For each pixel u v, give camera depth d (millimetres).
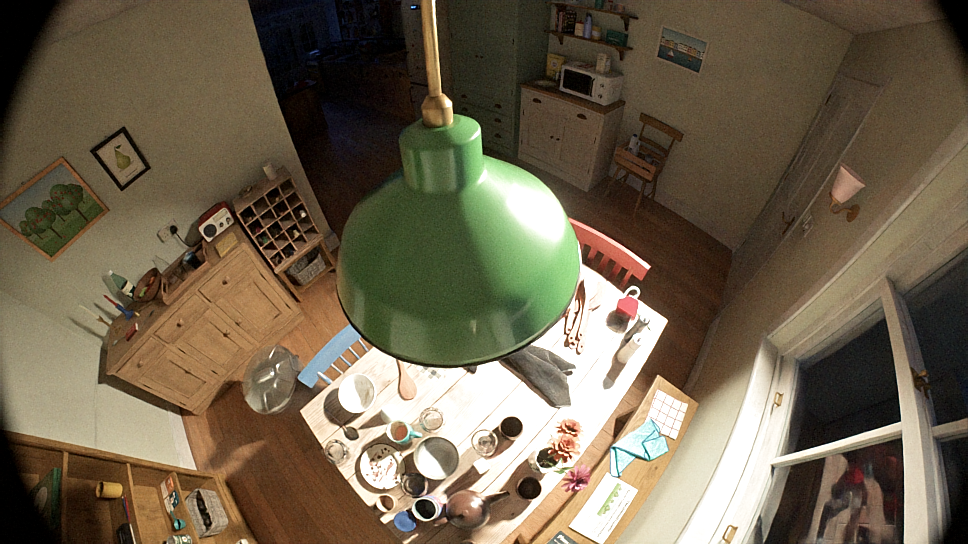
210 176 1271
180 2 565
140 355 913
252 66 1114
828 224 784
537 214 355
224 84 1039
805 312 769
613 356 1113
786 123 1451
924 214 289
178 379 1211
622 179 3053
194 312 1198
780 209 1529
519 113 2924
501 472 859
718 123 1930
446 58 2905
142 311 995
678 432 1154
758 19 1119
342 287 355
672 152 2448
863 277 519
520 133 3052
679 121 2199
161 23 555
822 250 781
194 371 1311
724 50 1482
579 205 2806
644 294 2188
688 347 1898
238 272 1387
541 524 1256
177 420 1295
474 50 2615
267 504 1156
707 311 2078
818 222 887
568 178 2994
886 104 439
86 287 725
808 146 1260
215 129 1148
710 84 1764
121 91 567
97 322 825
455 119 290
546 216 364
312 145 3790
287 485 1268
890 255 410
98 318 749
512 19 2093
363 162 3339
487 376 1073
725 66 1566
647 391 1312
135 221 923
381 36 4024
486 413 988
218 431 1382
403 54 3449
